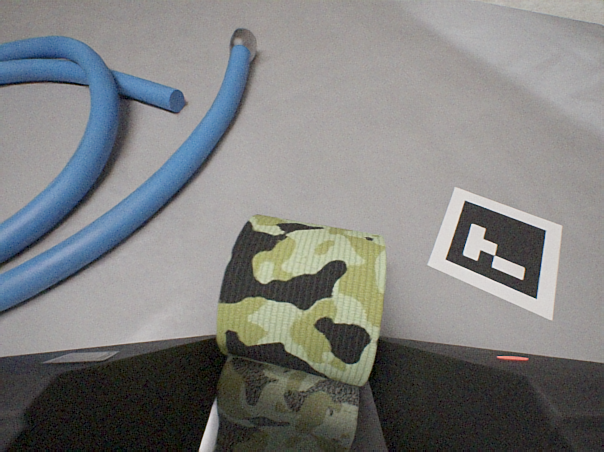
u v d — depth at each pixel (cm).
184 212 17.0
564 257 14.9
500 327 13.2
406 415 7.3
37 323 13.8
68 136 20.7
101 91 19.1
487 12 28.8
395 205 16.9
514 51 25.1
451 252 15.2
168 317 13.8
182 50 26.5
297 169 18.5
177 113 21.8
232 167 18.8
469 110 21.1
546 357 5.3
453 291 14.1
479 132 19.9
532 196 17.0
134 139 20.4
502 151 18.9
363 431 11.3
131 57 26.1
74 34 28.5
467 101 21.7
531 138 19.5
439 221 16.3
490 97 21.9
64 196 16.2
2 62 23.1
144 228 16.5
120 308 14.1
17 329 13.7
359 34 27.2
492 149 19.1
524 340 12.9
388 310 13.7
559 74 23.2
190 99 22.6
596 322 13.2
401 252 15.3
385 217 16.5
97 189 18.1
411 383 7.1
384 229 16.1
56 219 16.2
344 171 18.4
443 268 14.8
